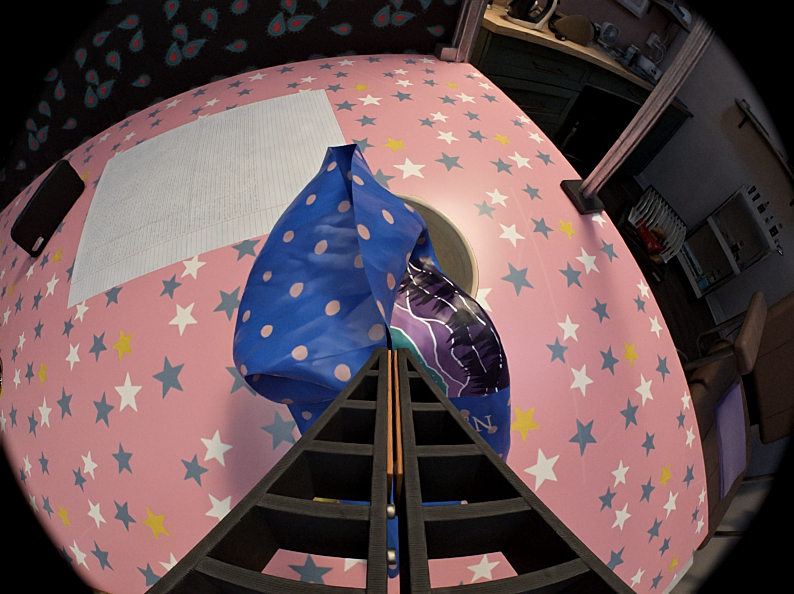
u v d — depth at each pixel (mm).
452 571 178
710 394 434
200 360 223
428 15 421
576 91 806
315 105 381
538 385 253
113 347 209
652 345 290
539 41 568
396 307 161
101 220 262
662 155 1406
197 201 288
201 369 220
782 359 324
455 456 53
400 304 162
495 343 152
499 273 296
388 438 58
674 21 603
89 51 173
